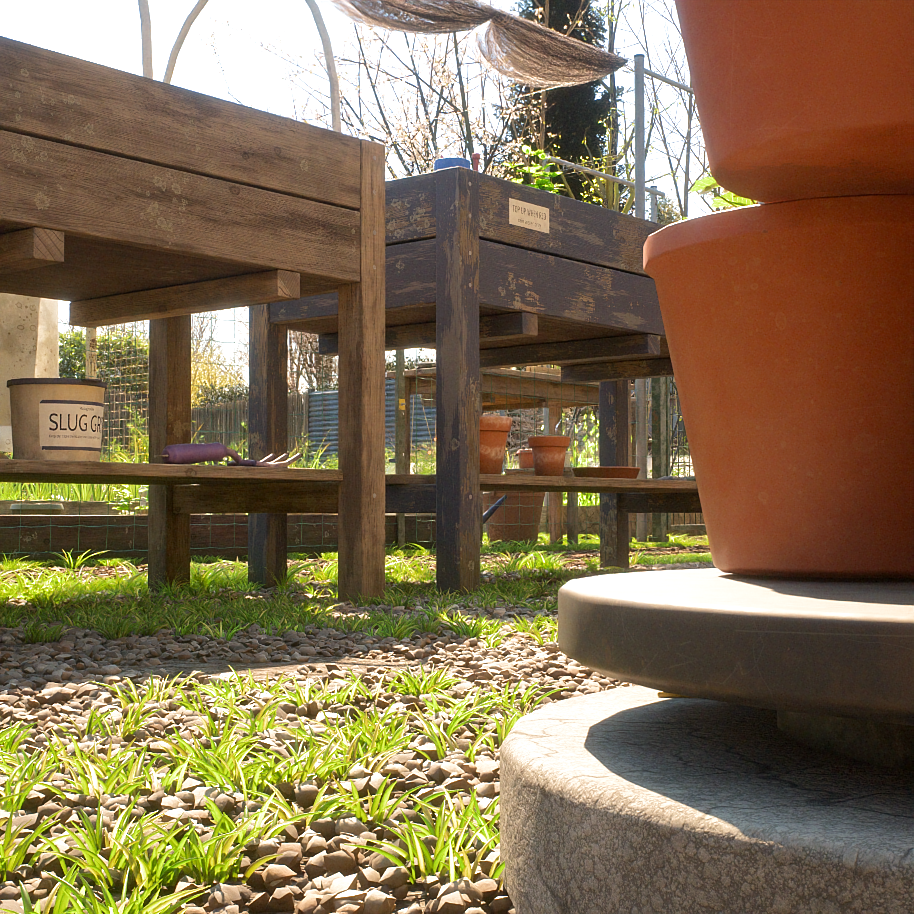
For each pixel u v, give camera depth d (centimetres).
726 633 47.3
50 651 159.6
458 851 68.5
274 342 303.5
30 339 265.6
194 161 221.6
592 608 55.3
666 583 63.0
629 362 376.6
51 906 56.8
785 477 63.9
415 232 276.9
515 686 127.8
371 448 249.7
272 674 141.6
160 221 216.3
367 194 250.4
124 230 211.2
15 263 203.8
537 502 625.4
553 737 60.7
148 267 233.8
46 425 209.9
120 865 62.4
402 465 538.8
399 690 123.0
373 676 137.1
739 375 64.6
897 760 53.3
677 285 67.4
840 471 62.7
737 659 46.8
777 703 46.0
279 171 235.2
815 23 51.6
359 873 63.1
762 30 53.0
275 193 234.4
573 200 298.4
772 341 63.2
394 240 280.3
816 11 51.5
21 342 264.1
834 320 61.8
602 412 404.5
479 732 91.3
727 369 65.1
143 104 214.4
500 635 185.1
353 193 248.3
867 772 52.4
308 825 72.9
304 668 142.8
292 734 96.2
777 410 63.6
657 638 50.4
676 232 66.1
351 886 59.6
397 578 321.1
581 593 57.0
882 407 61.9
